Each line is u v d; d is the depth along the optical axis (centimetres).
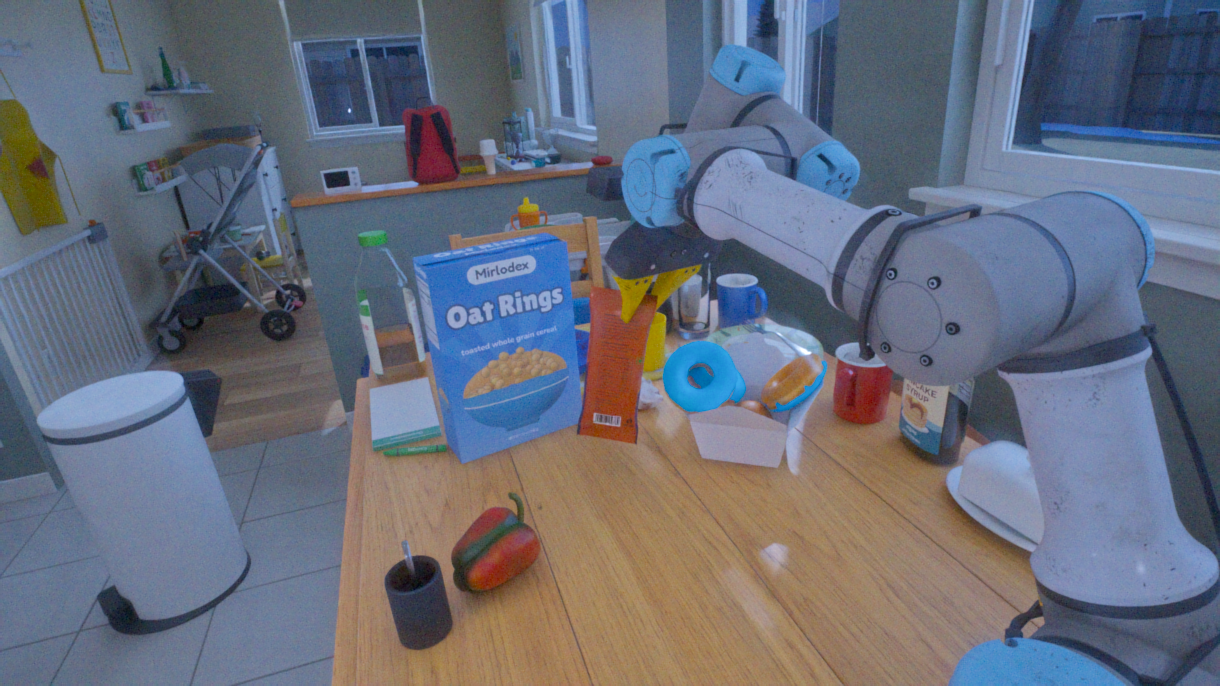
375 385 113.6
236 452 240.0
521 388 89.6
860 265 32.0
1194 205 95.4
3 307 214.1
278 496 211.7
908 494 76.0
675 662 56.3
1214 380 90.9
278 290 389.4
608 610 62.3
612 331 71.7
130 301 312.1
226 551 169.4
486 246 86.0
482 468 87.0
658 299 71.0
